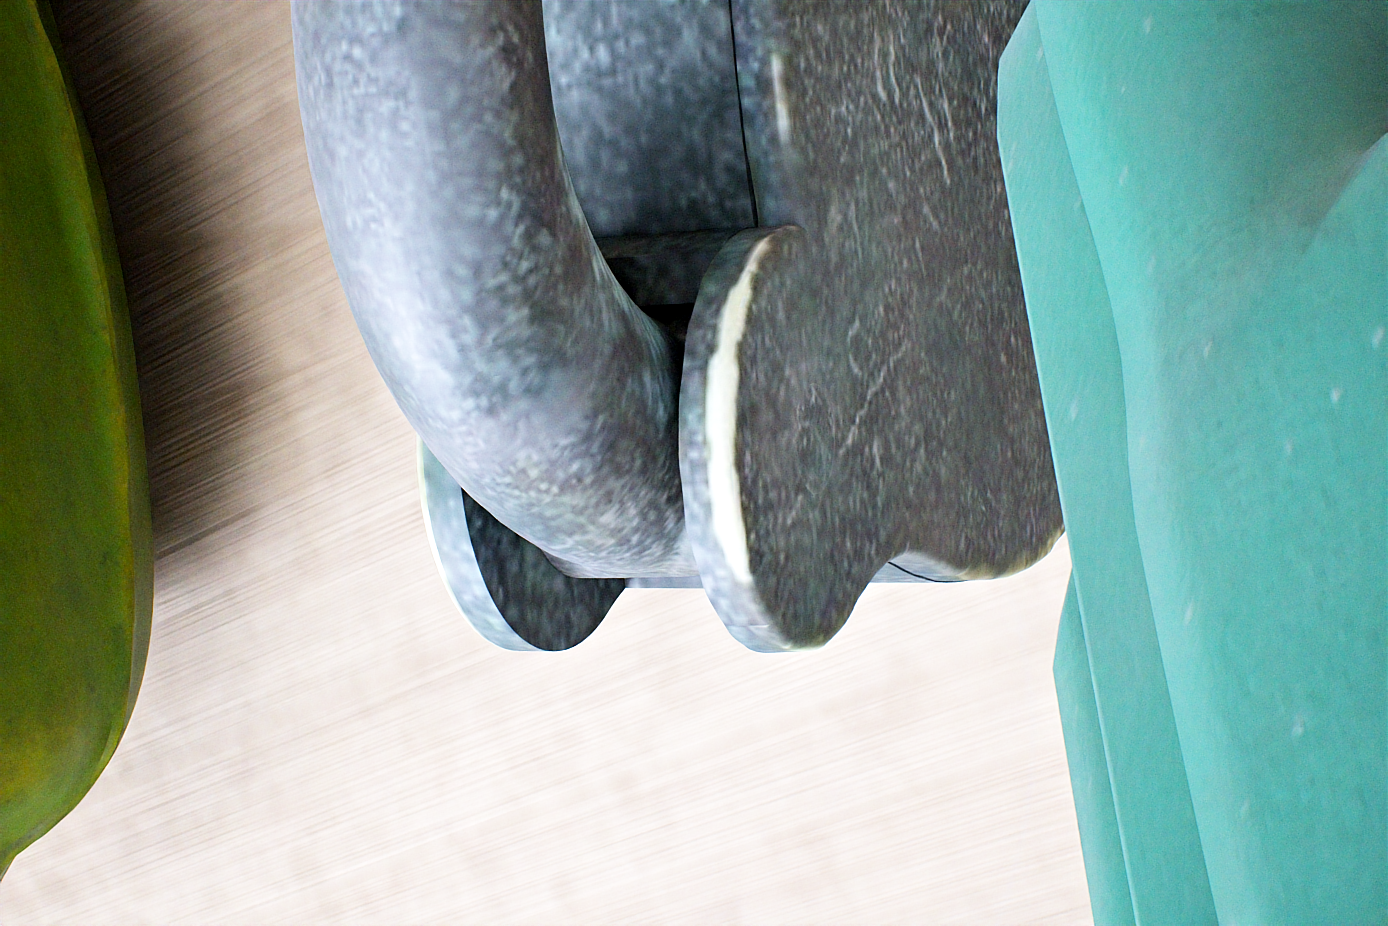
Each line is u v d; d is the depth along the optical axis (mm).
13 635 235
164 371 271
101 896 288
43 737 240
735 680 243
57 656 239
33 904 294
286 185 259
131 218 270
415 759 263
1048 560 225
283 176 259
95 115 270
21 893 294
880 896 239
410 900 267
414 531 258
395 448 258
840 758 239
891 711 235
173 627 276
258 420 266
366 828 268
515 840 259
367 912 270
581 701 252
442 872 264
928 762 234
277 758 272
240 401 267
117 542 246
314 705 269
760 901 246
